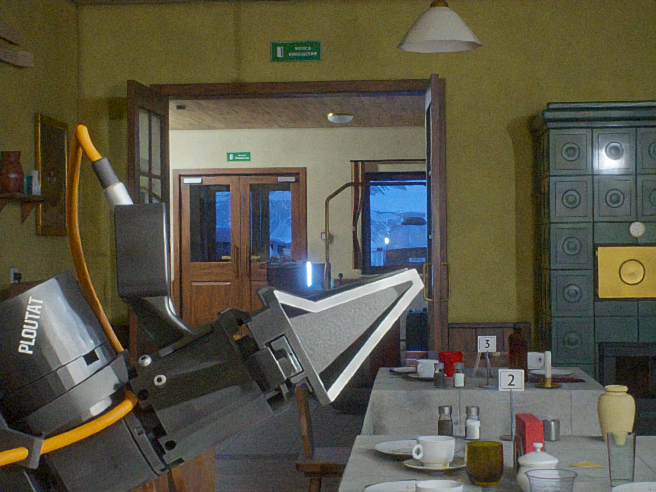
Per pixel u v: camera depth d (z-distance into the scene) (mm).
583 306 6655
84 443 617
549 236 6679
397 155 15384
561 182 6664
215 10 7474
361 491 2590
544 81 7331
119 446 618
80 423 614
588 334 6654
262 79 7453
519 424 2741
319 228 15453
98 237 7524
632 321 6640
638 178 6639
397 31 7395
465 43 4874
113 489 626
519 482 2532
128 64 7512
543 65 7332
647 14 7289
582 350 6655
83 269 673
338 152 15437
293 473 6987
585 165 6655
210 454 3167
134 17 7510
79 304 631
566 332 6661
